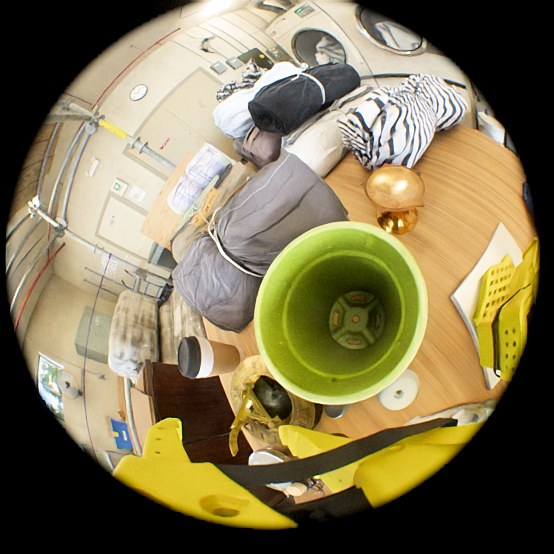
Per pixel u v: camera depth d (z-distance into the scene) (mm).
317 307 169
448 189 120
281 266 132
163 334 734
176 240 362
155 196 2191
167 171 2075
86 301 1886
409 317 65
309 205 177
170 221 1052
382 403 92
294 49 746
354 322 160
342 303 179
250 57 1299
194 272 220
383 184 151
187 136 1908
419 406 68
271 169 166
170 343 710
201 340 200
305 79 188
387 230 174
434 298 111
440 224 125
